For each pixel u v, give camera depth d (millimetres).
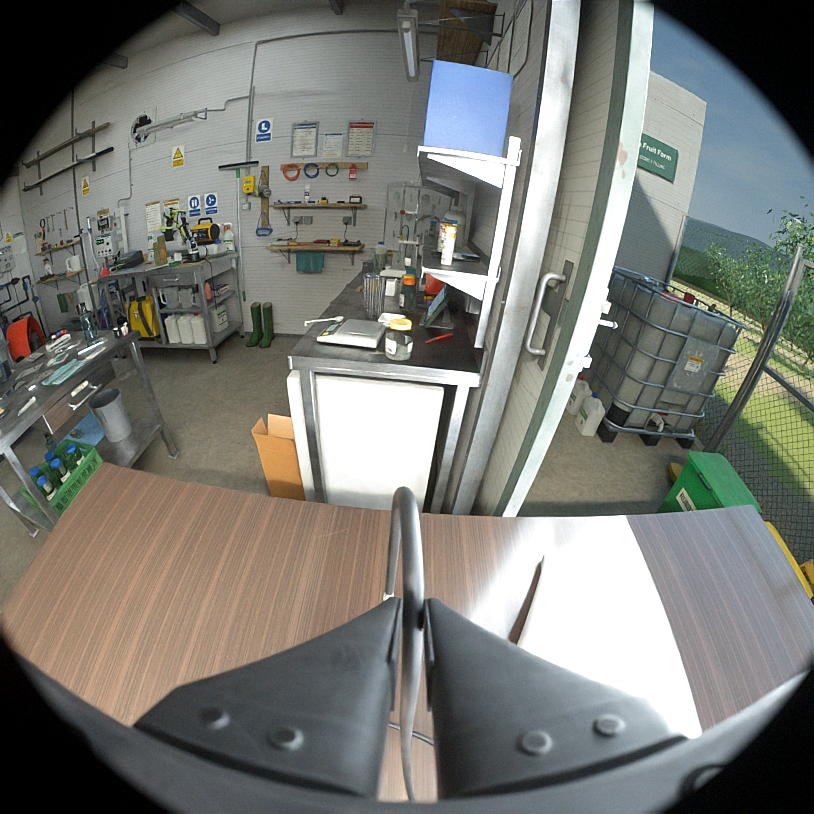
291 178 2256
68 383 838
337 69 1701
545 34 376
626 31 253
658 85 1526
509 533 552
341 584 445
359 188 2331
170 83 1536
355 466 1196
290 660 51
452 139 600
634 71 292
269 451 1332
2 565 734
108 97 1430
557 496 1749
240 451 1780
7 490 1067
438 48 1230
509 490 890
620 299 2054
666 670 322
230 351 2792
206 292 2405
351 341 956
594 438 2244
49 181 1773
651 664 336
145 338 2494
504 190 644
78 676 211
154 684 255
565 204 626
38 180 1621
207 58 1464
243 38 1406
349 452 1157
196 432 1854
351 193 2355
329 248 2383
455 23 929
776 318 1377
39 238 2146
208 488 550
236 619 368
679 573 471
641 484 1868
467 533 546
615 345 2117
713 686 277
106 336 1162
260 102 1820
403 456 1159
